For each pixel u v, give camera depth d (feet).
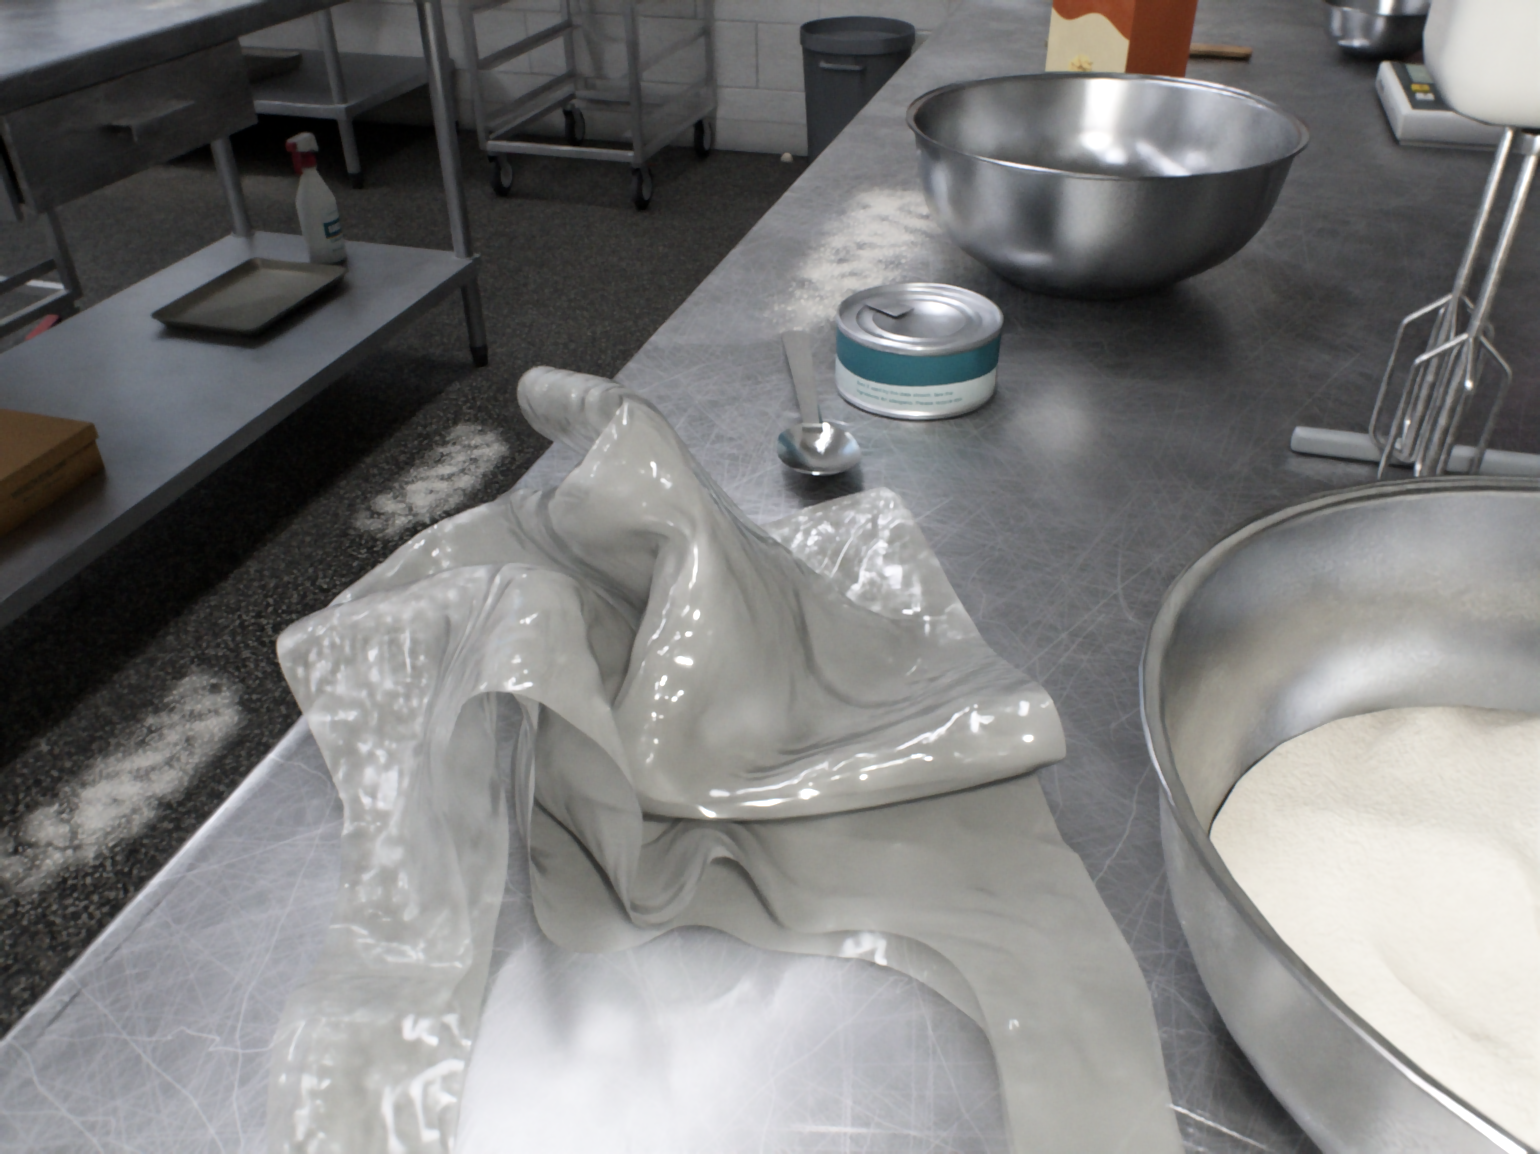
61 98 5.169
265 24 6.166
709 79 13.195
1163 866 1.275
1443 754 1.228
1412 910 1.085
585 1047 1.106
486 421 8.458
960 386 2.070
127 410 6.838
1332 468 1.946
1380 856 1.120
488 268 10.837
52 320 8.936
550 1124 1.046
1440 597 1.291
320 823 1.335
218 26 5.865
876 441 2.032
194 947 1.201
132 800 5.492
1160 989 1.152
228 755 5.732
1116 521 1.823
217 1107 1.061
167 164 13.505
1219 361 2.273
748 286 2.595
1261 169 2.244
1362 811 1.179
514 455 8.061
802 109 13.293
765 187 12.654
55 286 9.031
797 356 2.270
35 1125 1.049
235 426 6.670
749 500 1.881
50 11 5.891
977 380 2.086
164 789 5.552
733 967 1.176
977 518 1.833
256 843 1.312
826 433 2.017
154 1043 1.114
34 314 8.691
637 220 11.849
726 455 1.998
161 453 6.429
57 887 5.088
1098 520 1.826
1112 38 3.279
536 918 1.226
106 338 7.648
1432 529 1.258
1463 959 1.047
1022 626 1.614
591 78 13.792
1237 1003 0.886
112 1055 1.104
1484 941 1.039
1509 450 1.989
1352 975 1.013
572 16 13.476
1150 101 2.775
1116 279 2.353
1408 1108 0.739
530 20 13.637
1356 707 1.301
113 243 11.447
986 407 2.129
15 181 5.127
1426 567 1.276
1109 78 2.790
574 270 10.780
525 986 1.160
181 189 12.769
